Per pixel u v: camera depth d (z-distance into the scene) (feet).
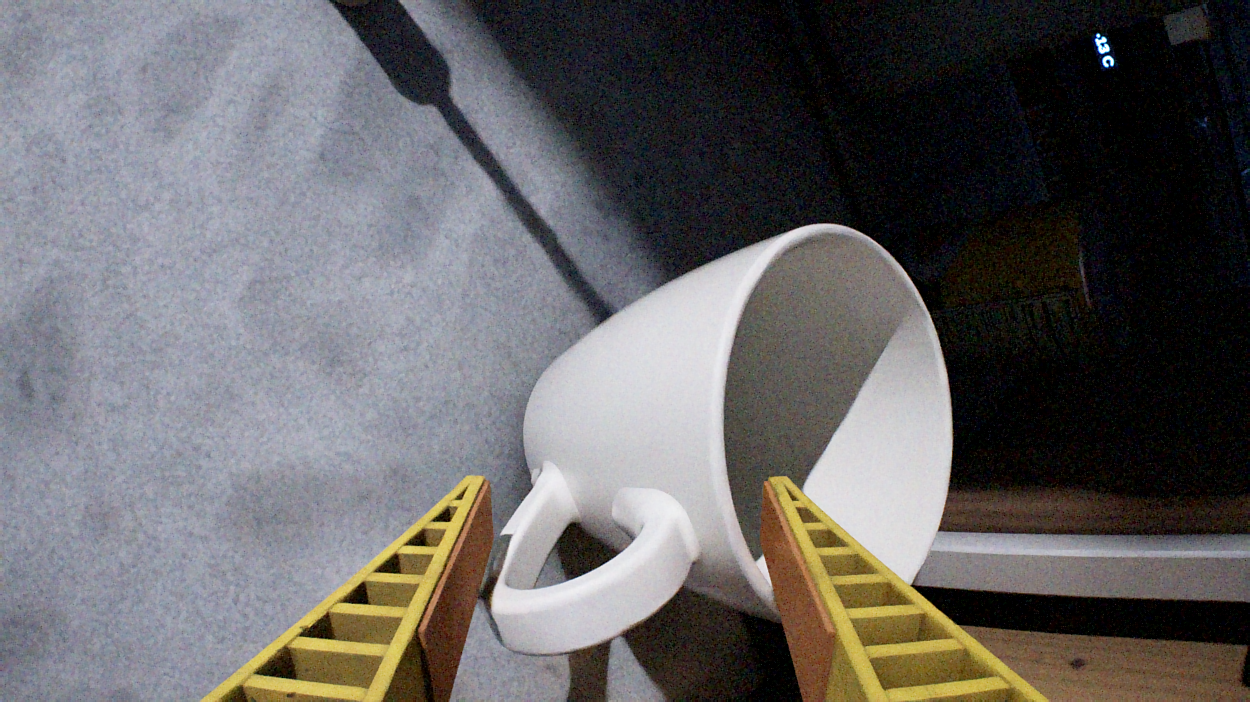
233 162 0.636
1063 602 0.905
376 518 0.696
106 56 0.561
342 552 0.672
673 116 0.974
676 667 0.899
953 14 0.978
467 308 0.775
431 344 0.747
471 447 0.764
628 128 0.926
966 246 1.142
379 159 0.727
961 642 0.332
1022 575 0.834
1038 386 1.538
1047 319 1.042
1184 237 4.408
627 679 0.853
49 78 0.529
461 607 0.443
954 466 1.002
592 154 0.889
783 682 1.016
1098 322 1.021
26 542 0.497
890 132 1.252
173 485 0.583
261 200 0.652
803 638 0.407
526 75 0.841
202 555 0.592
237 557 0.611
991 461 0.970
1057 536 0.815
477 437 0.769
